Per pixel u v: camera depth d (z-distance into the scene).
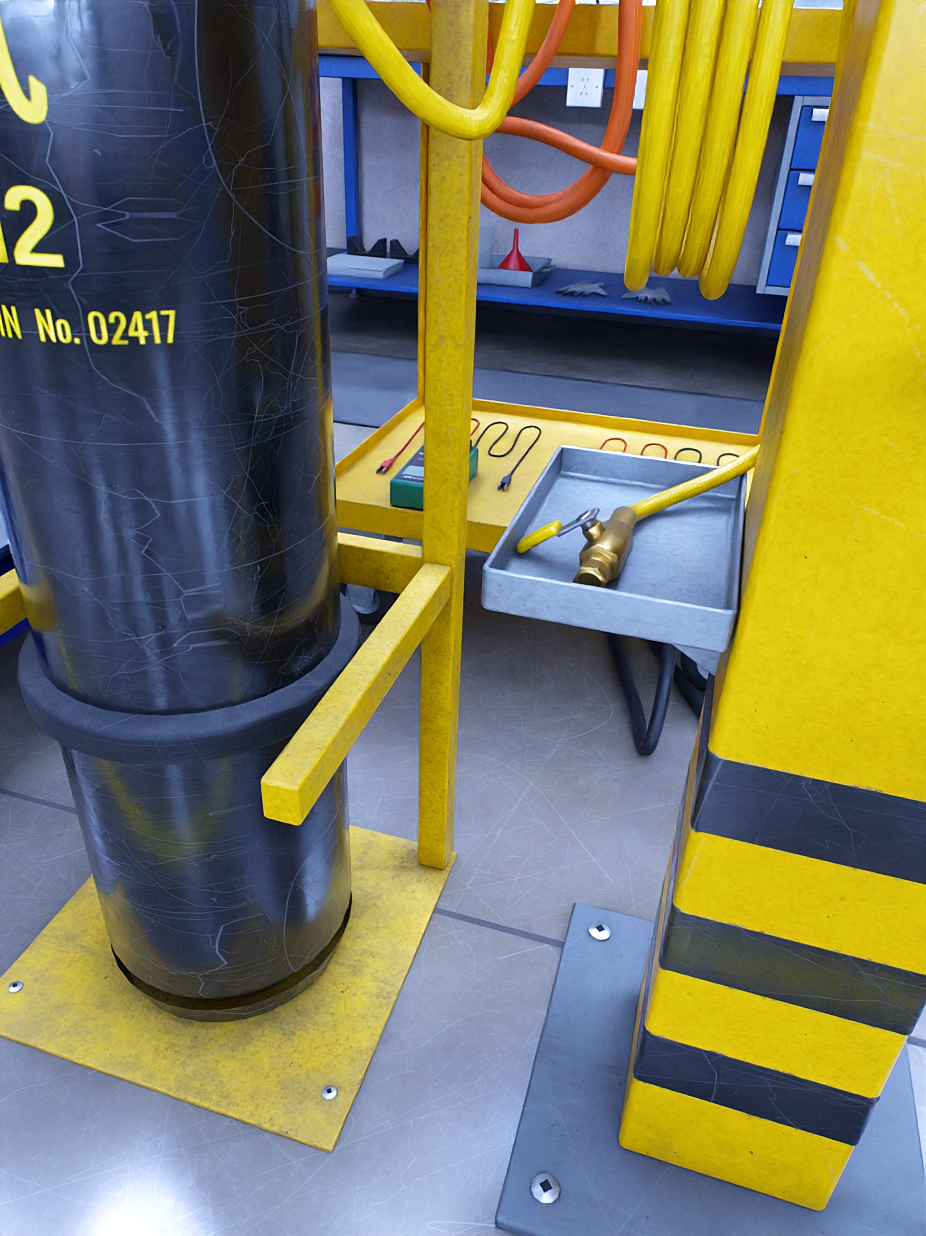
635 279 0.405
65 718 0.574
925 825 0.450
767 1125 0.601
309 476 0.557
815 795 0.461
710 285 0.396
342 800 0.733
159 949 0.695
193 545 0.517
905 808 0.448
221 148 0.429
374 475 1.303
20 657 0.631
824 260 0.344
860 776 0.448
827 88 2.062
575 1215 0.626
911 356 0.349
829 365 0.359
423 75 1.326
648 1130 0.643
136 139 0.408
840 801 0.458
